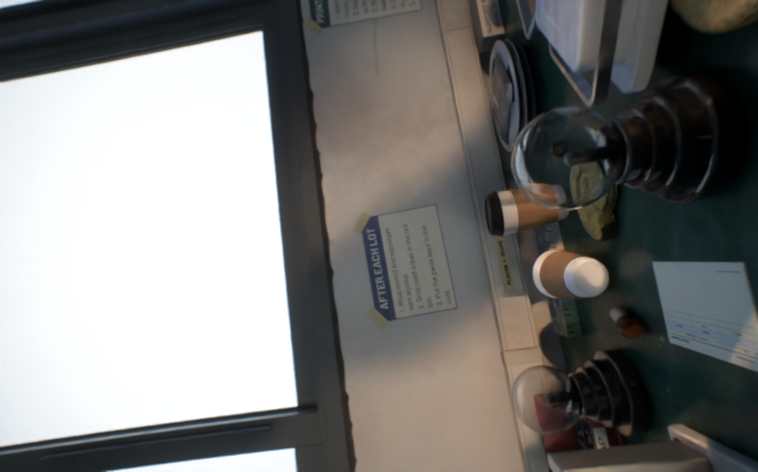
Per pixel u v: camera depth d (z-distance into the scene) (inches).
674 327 13.98
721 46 10.21
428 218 30.26
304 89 33.51
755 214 9.98
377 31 33.61
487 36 28.48
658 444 13.82
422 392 28.20
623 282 17.11
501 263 27.91
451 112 31.62
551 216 21.70
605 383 17.33
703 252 11.98
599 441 19.65
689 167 10.43
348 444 28.12
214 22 37.68
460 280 29.27
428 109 31.88
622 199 16.09
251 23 37.45
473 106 30.18
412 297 29.37
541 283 20.73
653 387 16.08
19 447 32.82
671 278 13.69
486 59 32.08
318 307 30.16
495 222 21.69
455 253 29.65
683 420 14.45
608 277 17.98
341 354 29.27
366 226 30.69
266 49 36.82
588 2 10.83
